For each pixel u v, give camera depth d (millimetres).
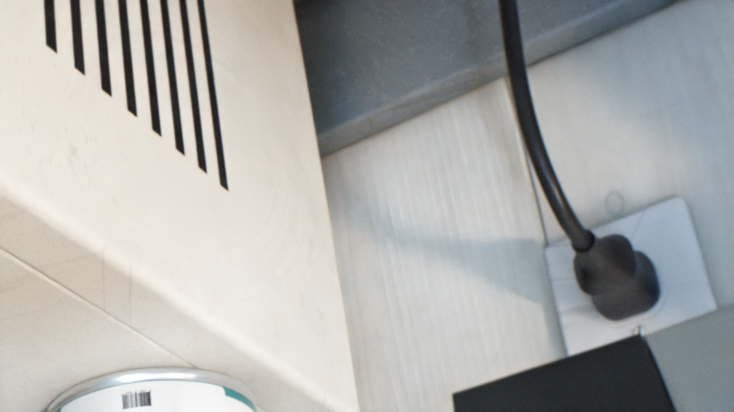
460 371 641
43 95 452
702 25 612
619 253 557
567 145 642
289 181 608
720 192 583
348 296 696
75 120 464
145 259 474
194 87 554
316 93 726
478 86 679
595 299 580
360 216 707
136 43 523
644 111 620
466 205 668
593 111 638
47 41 465
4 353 516
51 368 529
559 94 653
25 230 440
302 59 678
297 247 591
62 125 456
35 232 441
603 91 637
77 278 468
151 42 534
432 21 691
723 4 608
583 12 634
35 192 429
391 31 706
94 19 500
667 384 58
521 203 648
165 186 504
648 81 623
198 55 569
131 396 528
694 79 607
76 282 471
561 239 629
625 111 626
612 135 627
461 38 676
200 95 557
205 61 572
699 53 609
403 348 666
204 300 501
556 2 645
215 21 597
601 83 639
